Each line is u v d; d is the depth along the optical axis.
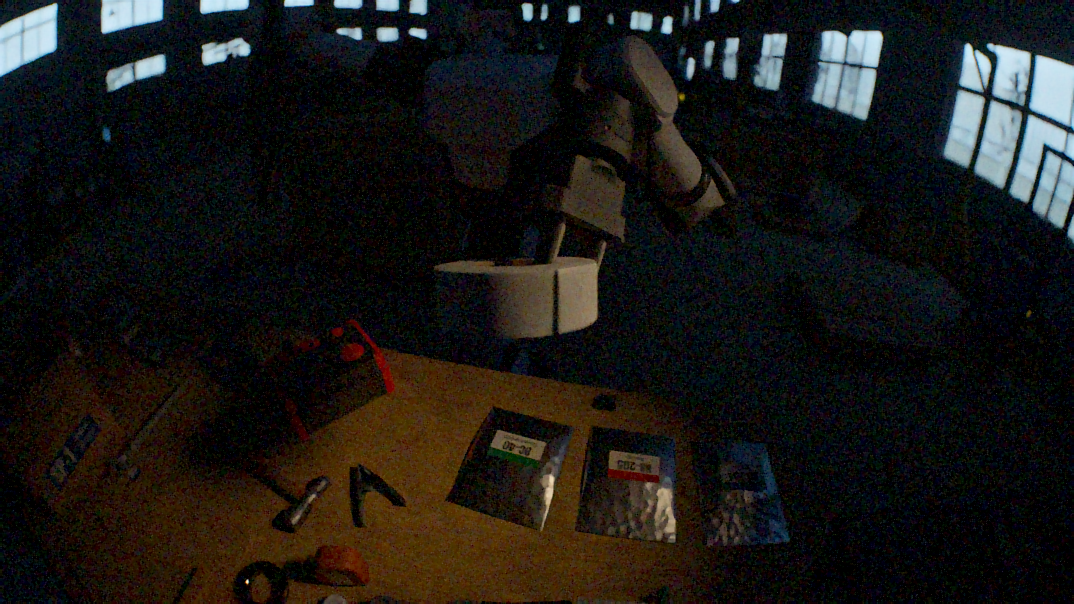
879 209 3.769
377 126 1.959
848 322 2.191
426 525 0.516
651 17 32.067
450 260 2.370
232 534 0.418
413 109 2.349
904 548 0.504
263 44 0.430
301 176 2.211
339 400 0.630
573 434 0.673
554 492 0.580
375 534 0.492
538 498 0.565
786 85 9.925
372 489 0.545
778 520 0.531
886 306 2.406
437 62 0.688
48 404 0.326
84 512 0.325
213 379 0.676
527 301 0.324
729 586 0.452
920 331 2.152
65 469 0.344
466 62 0.672
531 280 0.322
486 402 0.719
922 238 3.440
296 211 2.351
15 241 1.987
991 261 2.219
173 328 0.766
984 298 2.306
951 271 3.466
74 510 0.327
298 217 2.384
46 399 0.322
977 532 0.476
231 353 0.746
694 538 0.518
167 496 0.427
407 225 2.304
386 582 0.437
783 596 0.428
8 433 0.210
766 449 0.651
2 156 1.550
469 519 0.532
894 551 0.505
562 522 0.540
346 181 2.193
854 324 2.177
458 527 0.520
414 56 0.738
